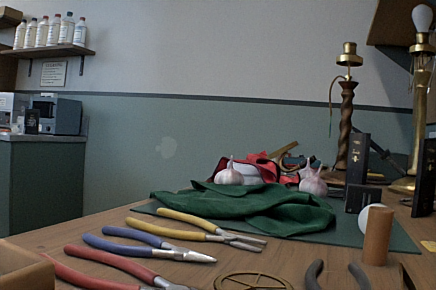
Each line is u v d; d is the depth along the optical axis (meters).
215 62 1.698
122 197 1.863
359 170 0.564
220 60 1.689
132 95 1.854
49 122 1.738
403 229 0.420
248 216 0.429
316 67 1.532
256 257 0.309
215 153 1.686
